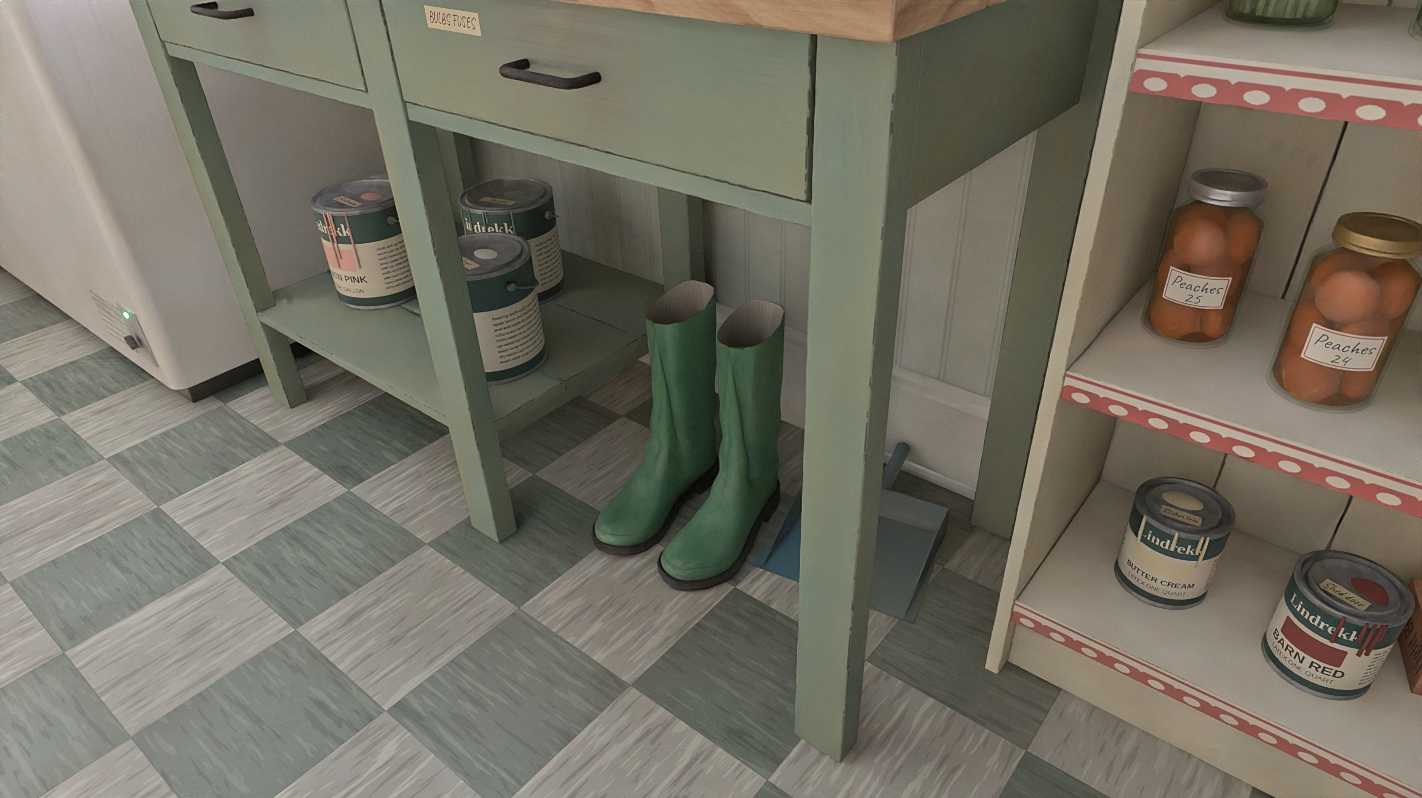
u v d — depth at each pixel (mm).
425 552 1421
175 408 1797
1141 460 1254
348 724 1153
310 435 1704
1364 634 920
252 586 1368
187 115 1460
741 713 1150
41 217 1798
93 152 1506
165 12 1336
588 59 821
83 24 1437
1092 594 1118
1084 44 990
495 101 934
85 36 1444
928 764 1081
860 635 982
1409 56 701
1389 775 901
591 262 1807
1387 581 957
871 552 921
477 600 1330
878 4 579
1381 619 919
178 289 1686
